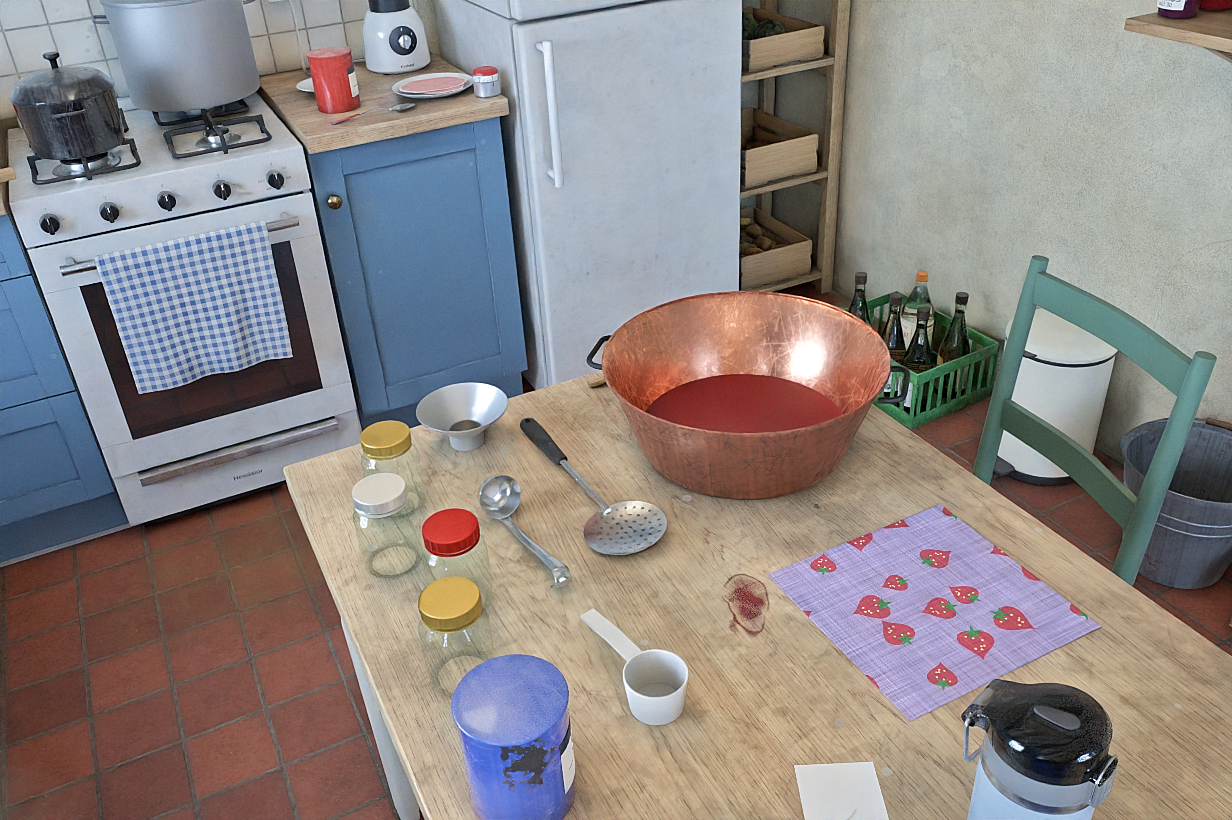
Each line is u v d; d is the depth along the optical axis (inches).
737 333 61.09
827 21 123.88
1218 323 89.02
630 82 99.49
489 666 37.35
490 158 100.09
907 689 41.79
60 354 90.34
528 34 92.79
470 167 99.92
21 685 85.98
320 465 57.77
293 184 91.82
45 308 88.81
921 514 51.04
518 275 112.02
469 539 44.94
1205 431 89.40
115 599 94.36
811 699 41.74
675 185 107.14
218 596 93.90
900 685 41.98
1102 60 91.89
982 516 50.76
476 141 98.66
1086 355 92.98
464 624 41.02
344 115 94.72
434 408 58.74
